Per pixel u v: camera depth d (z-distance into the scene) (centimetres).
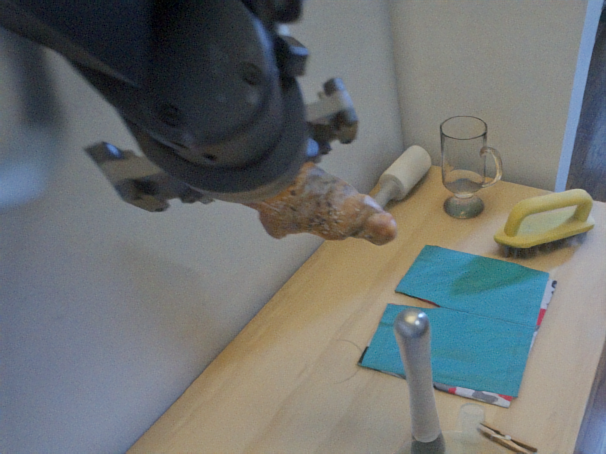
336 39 65.0
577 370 59.4
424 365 38.7
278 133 20.6
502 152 84.4
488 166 87.6
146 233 47.5
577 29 66.4
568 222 72.4
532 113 77.2
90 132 41.5
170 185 29.9
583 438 152.4
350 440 53.4
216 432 54.2
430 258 72.2
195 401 56.9
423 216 79.7
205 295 56.7
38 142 14.1
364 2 68.5
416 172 81.9
